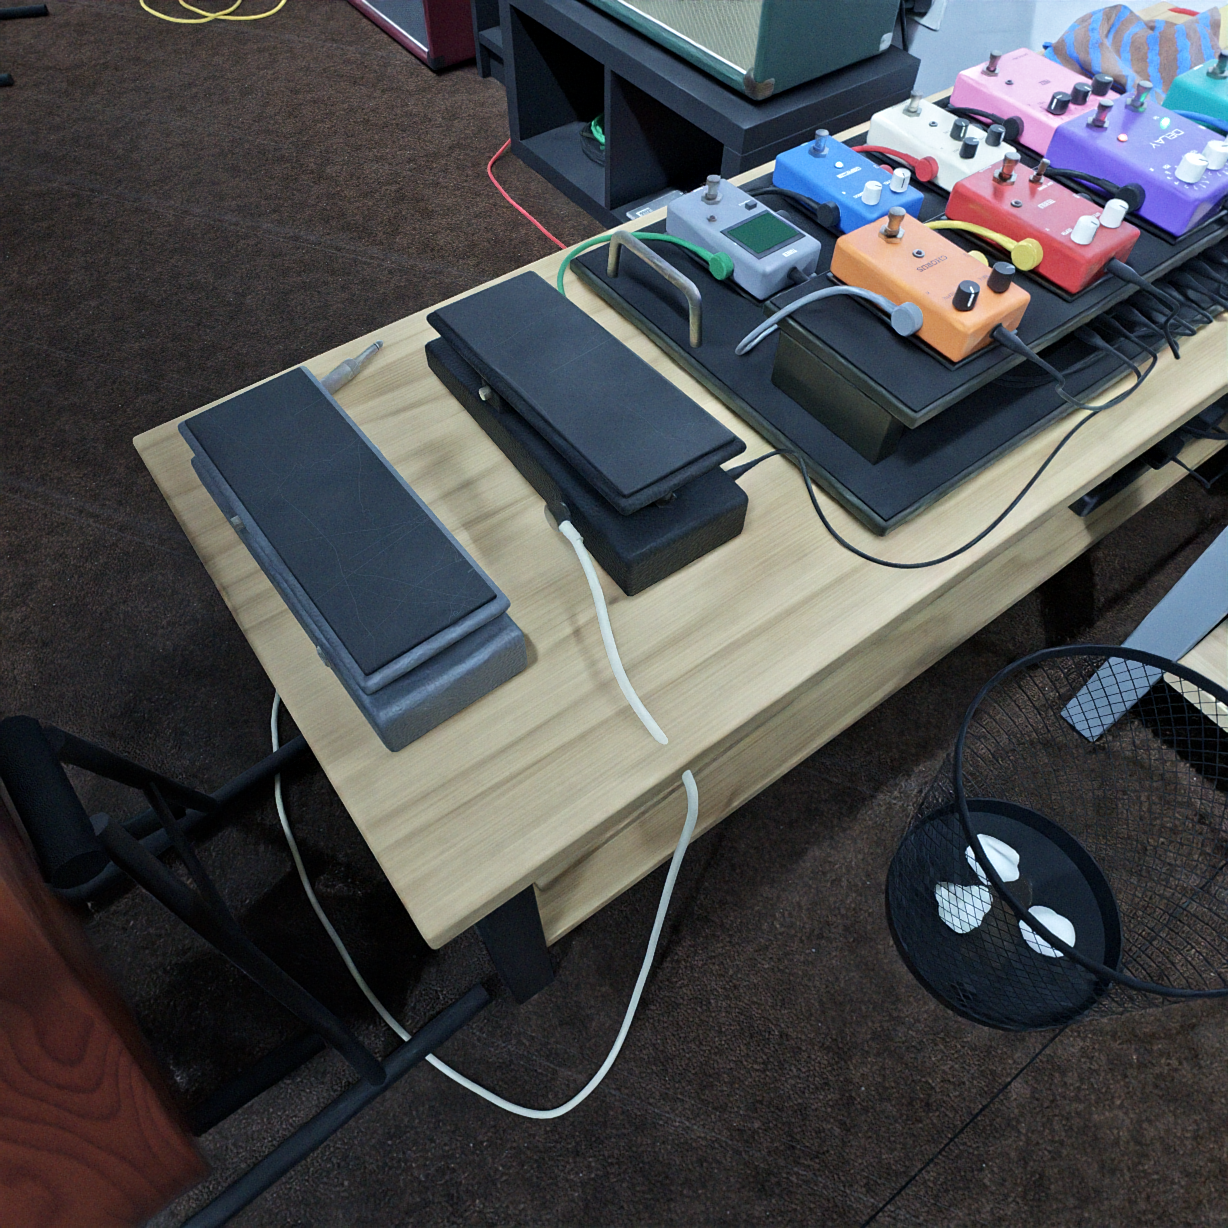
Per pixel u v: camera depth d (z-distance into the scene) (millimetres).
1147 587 1101
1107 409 637
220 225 1526
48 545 1138
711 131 1184
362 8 1933
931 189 755
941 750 980
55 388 1301
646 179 1482
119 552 1132
